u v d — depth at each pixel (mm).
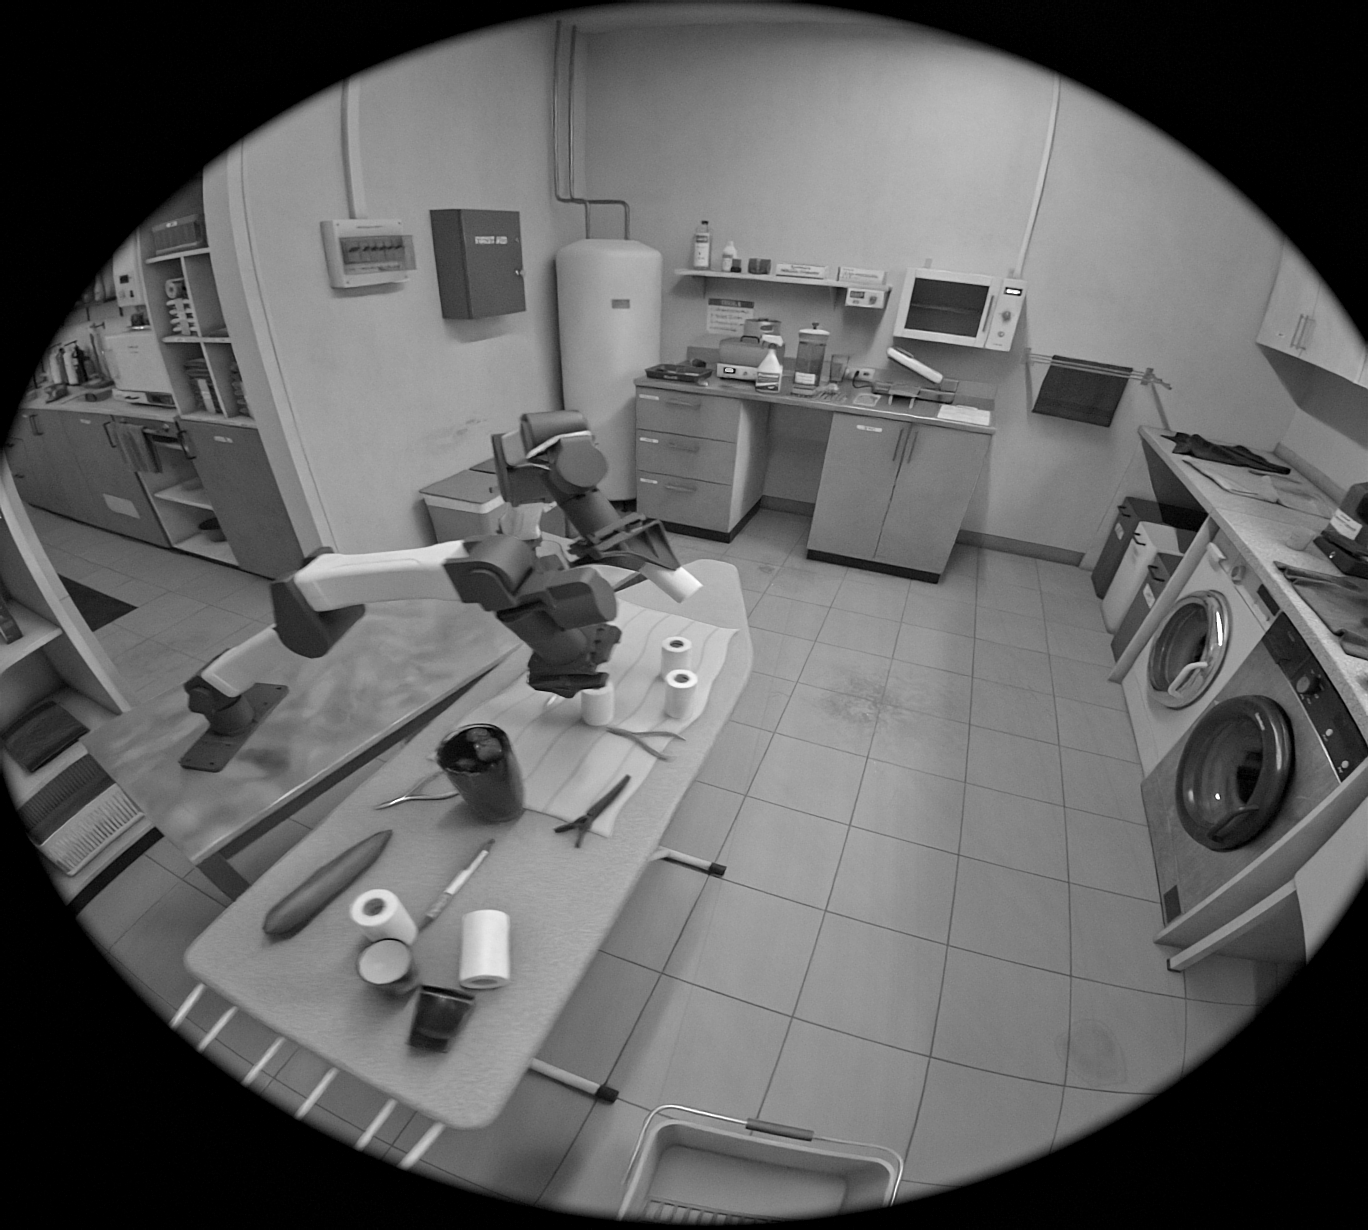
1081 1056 1160
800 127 2400
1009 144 2186
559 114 2463
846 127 2346
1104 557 2956
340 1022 508
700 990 1301
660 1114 1069
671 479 3028
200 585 2618
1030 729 2098
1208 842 1328
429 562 614
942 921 1468
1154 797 1744
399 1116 1006
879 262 2659
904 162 2366
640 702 926
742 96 2381
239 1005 505
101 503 2775
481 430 2788
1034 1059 1164
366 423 2177
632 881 676
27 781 1117
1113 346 2535
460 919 616
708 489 2993
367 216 1850
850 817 1745
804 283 2824
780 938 1420
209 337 1885
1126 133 1979
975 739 2044
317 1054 480
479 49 1875
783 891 1531
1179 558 2290
